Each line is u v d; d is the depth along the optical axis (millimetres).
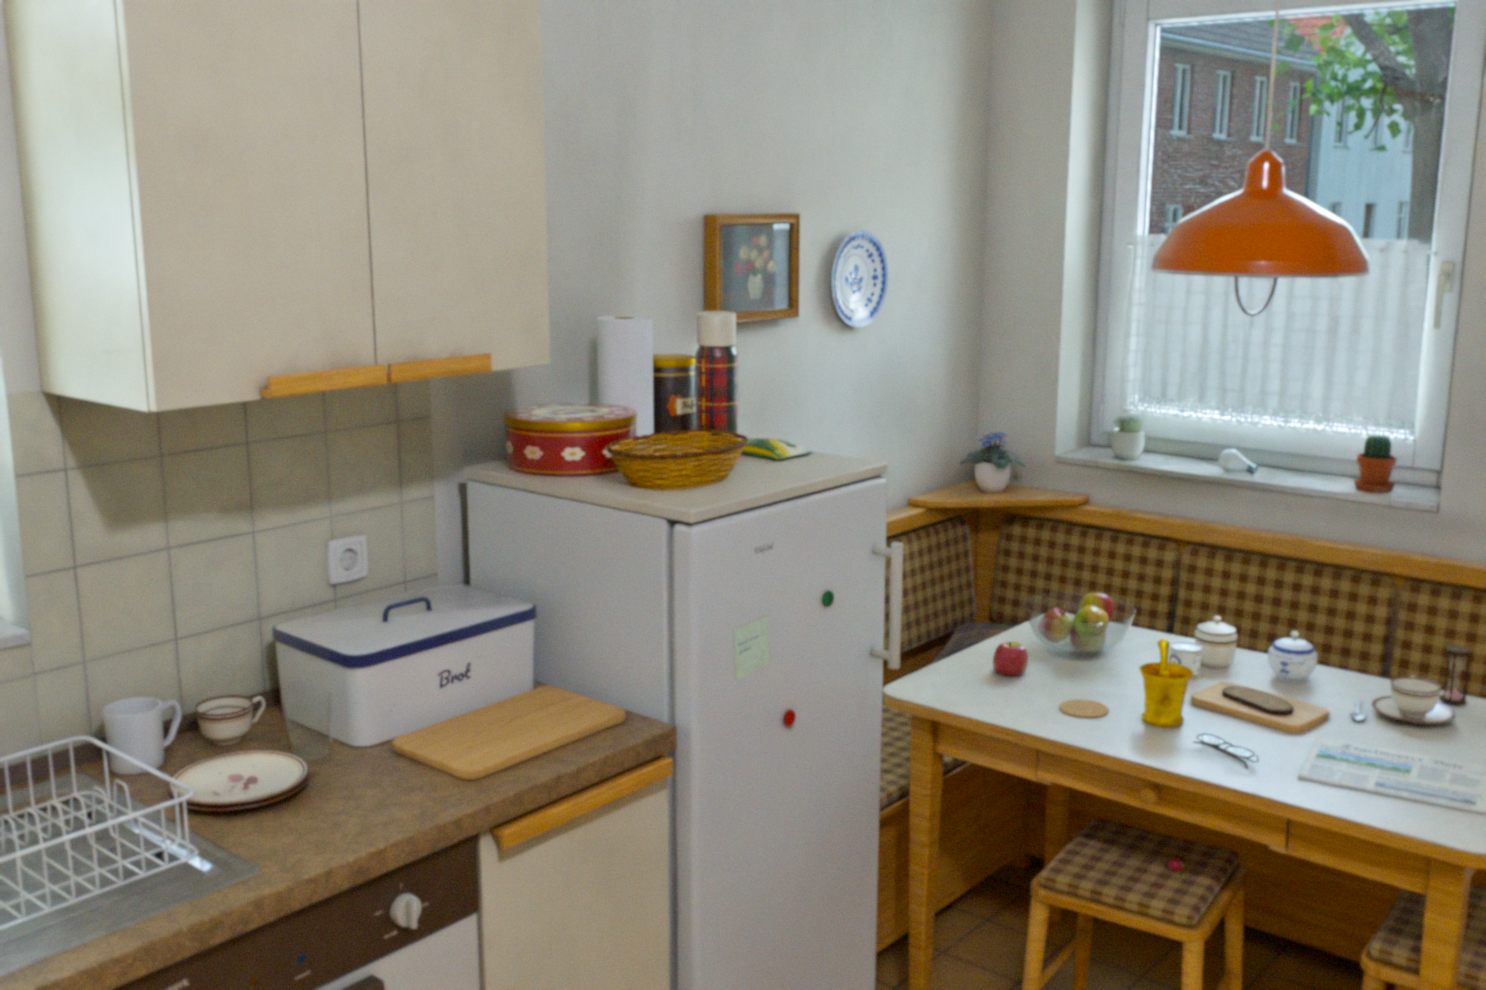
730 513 2365
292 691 2357
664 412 2880
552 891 2213
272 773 2120
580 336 2909
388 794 2088
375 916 1952
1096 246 4034
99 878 1841
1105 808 3577
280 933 1837
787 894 2630
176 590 2304
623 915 2348
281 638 2345
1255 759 2559
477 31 2205
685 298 3133
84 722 2217
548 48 2744
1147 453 4024
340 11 2020
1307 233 2483
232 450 2347
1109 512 3864
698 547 2306
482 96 2229
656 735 2320
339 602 2547
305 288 2037
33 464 2104
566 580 2508
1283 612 3595
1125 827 2952
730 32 3128
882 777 3204
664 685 2392
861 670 2717
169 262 1877
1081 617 3059
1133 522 3823
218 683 2385
